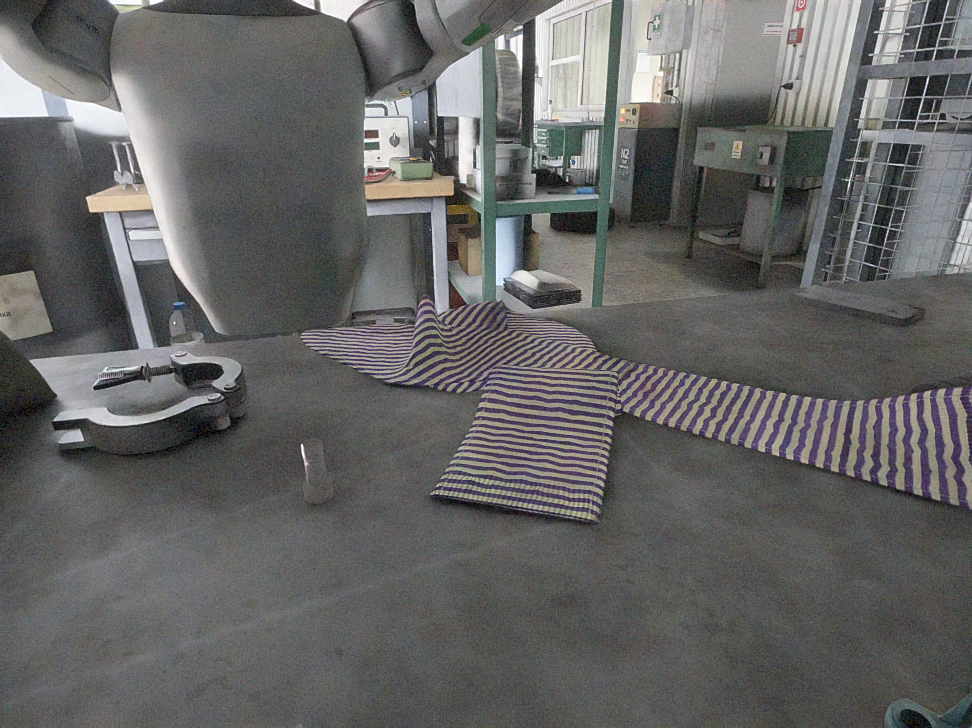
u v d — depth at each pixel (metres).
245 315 0.569
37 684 0.163
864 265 1.716
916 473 0.245
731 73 4.947
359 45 0.539
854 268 1.728
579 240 4.946
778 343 0.386
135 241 1.584
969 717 0.136
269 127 0.500
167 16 0.478
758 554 0.206
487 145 1.561
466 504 0.234
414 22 0.539
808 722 0.150
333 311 0.598
